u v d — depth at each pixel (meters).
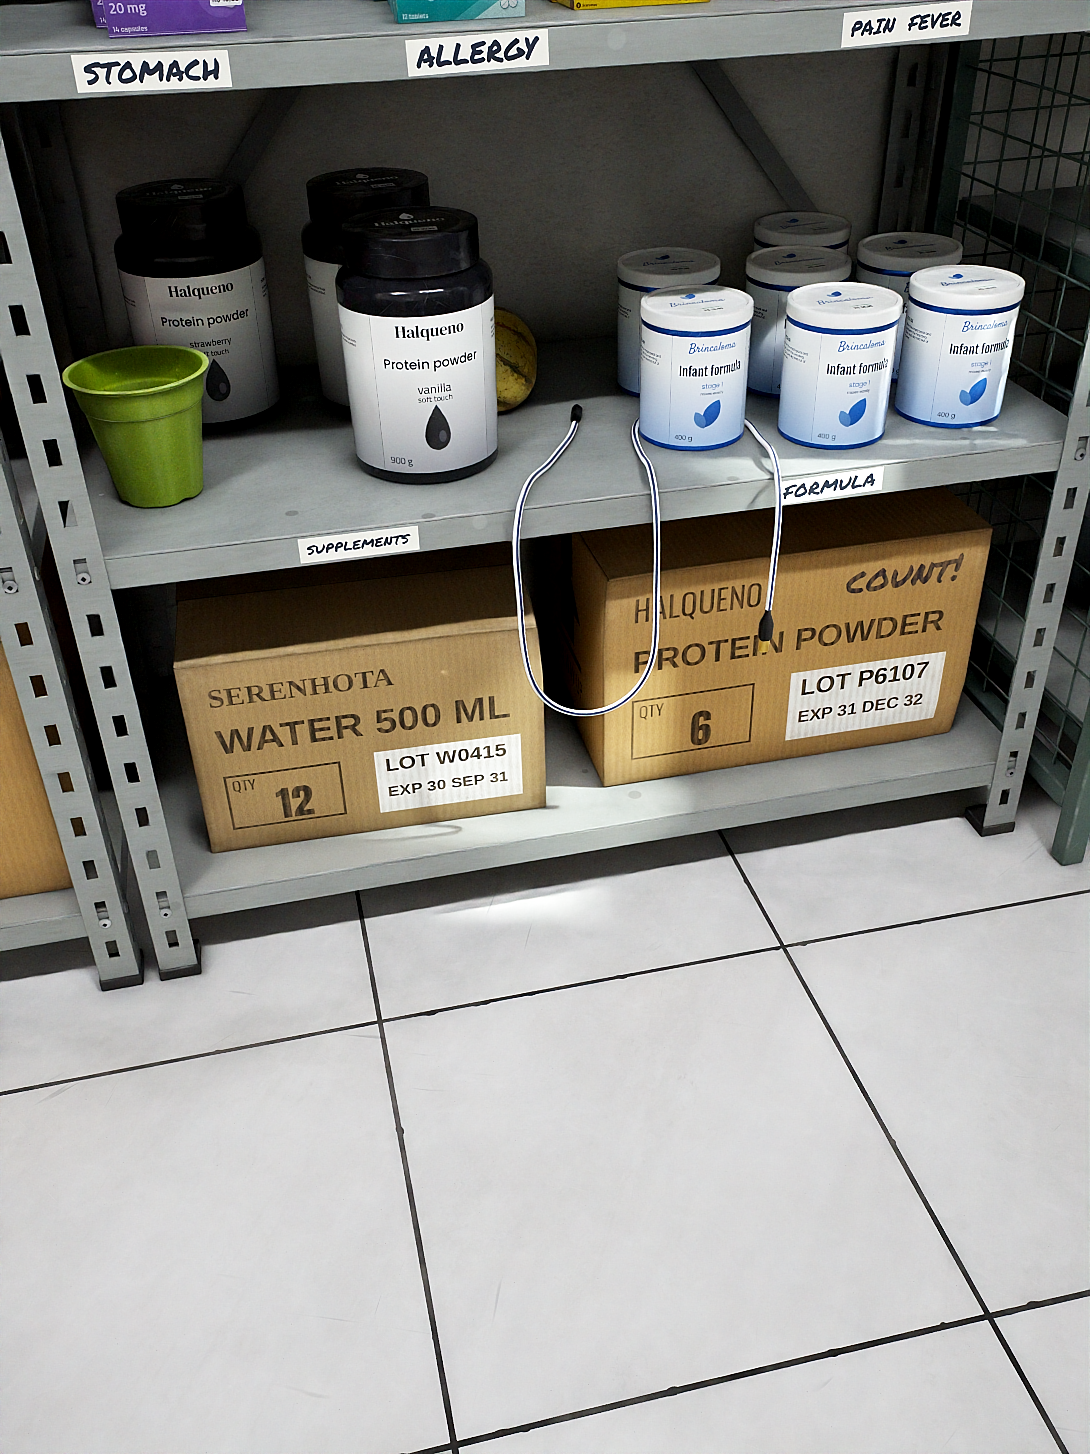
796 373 1.191
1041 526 1.793
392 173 1.259
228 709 1.232
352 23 0.949
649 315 1.170
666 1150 1.134
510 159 1.383
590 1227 1.075
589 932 1.358
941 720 1.446
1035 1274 1.032
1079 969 1.299
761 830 1.488
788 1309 1.012
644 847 1.468
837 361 1.163
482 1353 0.990
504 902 1.399
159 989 1.308
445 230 1.080
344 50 0.910
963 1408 0.948
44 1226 1.090
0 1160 1.146
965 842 1.462
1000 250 1.562
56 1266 1.060
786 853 1.454
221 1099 1.193
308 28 0.932
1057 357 1.657
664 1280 1.034
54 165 1.281
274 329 1.423
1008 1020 1.246
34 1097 1.201
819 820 1.500
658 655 1.316
